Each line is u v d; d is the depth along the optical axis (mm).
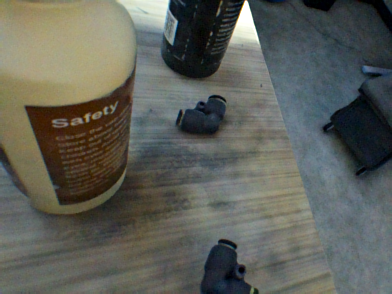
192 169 217
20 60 81
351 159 1580
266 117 276
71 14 84
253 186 231
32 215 162
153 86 241
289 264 209
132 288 163
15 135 103
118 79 105
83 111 102
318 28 2200
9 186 165
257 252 204
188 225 194
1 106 91
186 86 256
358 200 1443
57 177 130
